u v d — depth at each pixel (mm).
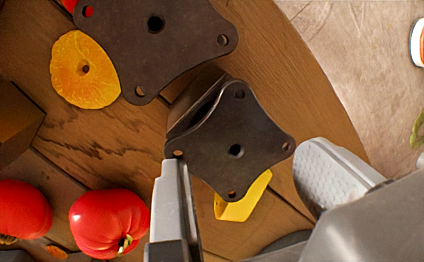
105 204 179
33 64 162
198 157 116
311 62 220
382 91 1234
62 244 254
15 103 148
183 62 95
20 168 197
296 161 109
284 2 904
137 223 196
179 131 134
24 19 144
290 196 294
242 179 128
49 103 181
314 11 945
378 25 1037
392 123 1381
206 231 289
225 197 131
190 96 160
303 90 231
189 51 94
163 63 94
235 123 112
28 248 247
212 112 107
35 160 198
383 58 1134
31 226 160
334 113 253
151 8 83
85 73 178
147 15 84
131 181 233
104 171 222
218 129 112
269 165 128
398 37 1097
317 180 90
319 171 87
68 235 249
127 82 93
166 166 78
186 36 91
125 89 94
